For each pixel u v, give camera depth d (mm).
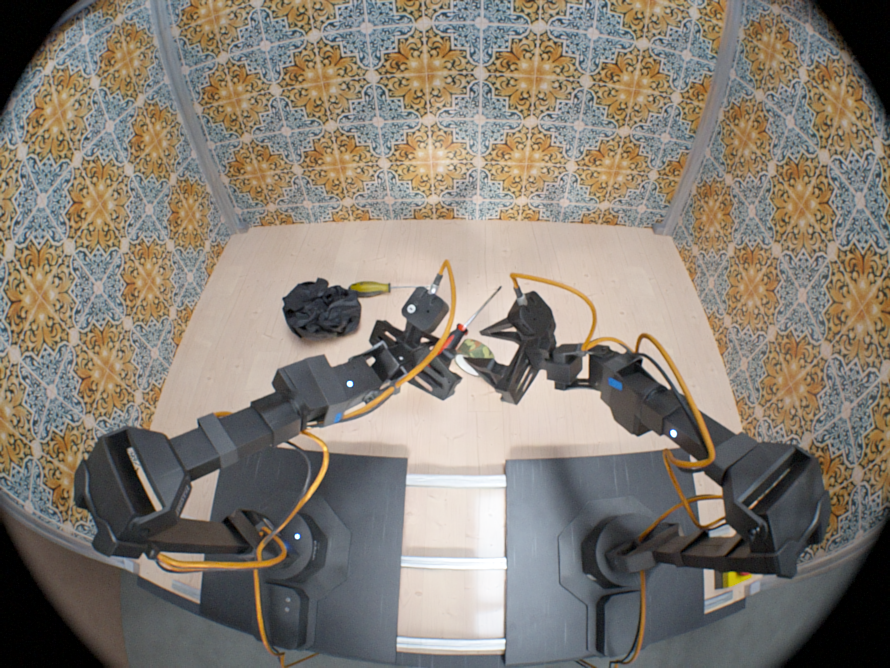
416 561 578
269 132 878
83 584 738
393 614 512
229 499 625
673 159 886
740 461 254
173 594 507
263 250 1070
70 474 443
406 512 647
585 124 845
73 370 501
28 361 375
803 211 491
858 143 285
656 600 488
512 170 972
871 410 301
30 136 300
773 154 552
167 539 283
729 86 644
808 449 459
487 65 747
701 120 770
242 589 519
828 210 417
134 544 209
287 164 962
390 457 685
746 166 657
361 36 691
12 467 275
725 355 790
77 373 512
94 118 475
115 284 632
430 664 475
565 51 701
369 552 579
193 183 891
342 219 1121
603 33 650
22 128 265
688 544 345
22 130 267
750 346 690
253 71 735
